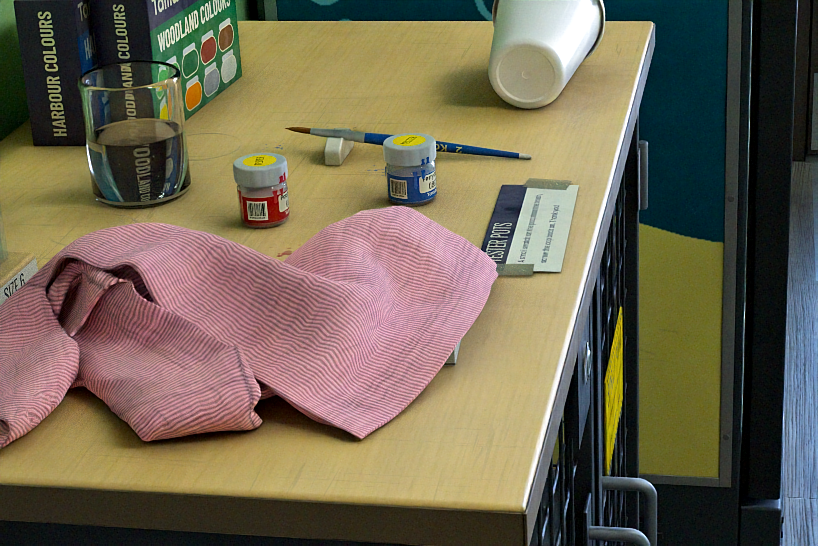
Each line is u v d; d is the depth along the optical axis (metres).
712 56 1.910
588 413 1.235
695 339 2.044
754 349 2.037
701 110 1.936
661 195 1.983
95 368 0.934
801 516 2.540
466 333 0.982
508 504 0.809
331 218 1.158
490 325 0.990
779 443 2.078
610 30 1.550
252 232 1.142
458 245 1.024
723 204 1.973
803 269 3.366
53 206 1.206
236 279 0.959
